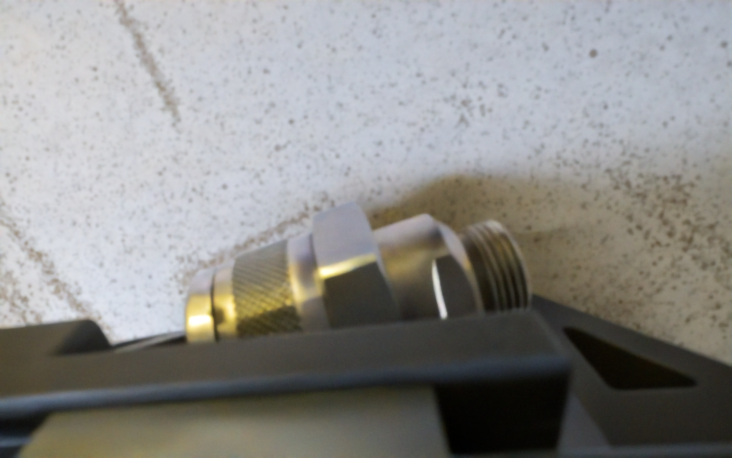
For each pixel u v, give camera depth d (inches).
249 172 4.08
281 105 3.97
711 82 3.65
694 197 3.79
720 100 3.67
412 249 2.79
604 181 3.83
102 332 2.21
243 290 2.81
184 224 4.20
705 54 3.63
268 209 4.12
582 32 3.68
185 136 4.08
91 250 4.32
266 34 3.89
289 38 3.87
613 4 3.63
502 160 3.88
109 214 4.25
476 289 2.74
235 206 4.14
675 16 3.61
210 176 4.11
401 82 3.85
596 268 3.95
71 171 4.22
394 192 4.00
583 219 3.89
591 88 3.73
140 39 3.98
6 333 2.18
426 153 3.92
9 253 4.40
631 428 2.10
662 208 3.83
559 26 3.68
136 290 4.34
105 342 2.23
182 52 3.97
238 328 2.70
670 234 3.85
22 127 4.19
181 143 4.09
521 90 3.78
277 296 2.70
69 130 4.16
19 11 4.04
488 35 3.74
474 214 3.97
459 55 3.78
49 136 4.19
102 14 3.98
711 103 3.68
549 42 3.71
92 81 4.07
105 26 3.99
